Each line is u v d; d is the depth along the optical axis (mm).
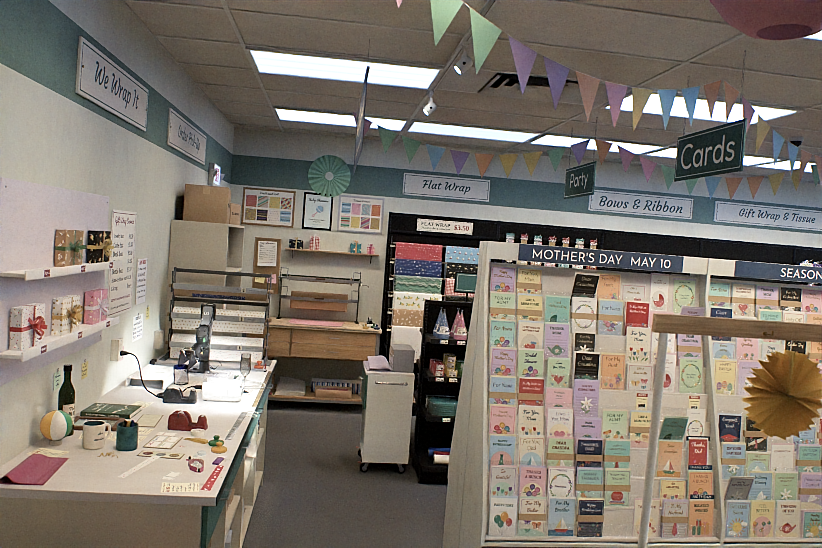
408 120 5868
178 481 2336
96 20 2950
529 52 2711
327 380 7230
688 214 7767
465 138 6750
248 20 3459
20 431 2476
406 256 7239
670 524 3218
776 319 3581
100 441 2599
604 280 3507
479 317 3428
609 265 3456
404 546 3964
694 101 3461
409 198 7384
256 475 4648
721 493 3260
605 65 3788
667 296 3554
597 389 3343
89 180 3022
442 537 4126
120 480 2299
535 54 2732
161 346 4418
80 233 2805
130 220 3667
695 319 1602
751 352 3526
